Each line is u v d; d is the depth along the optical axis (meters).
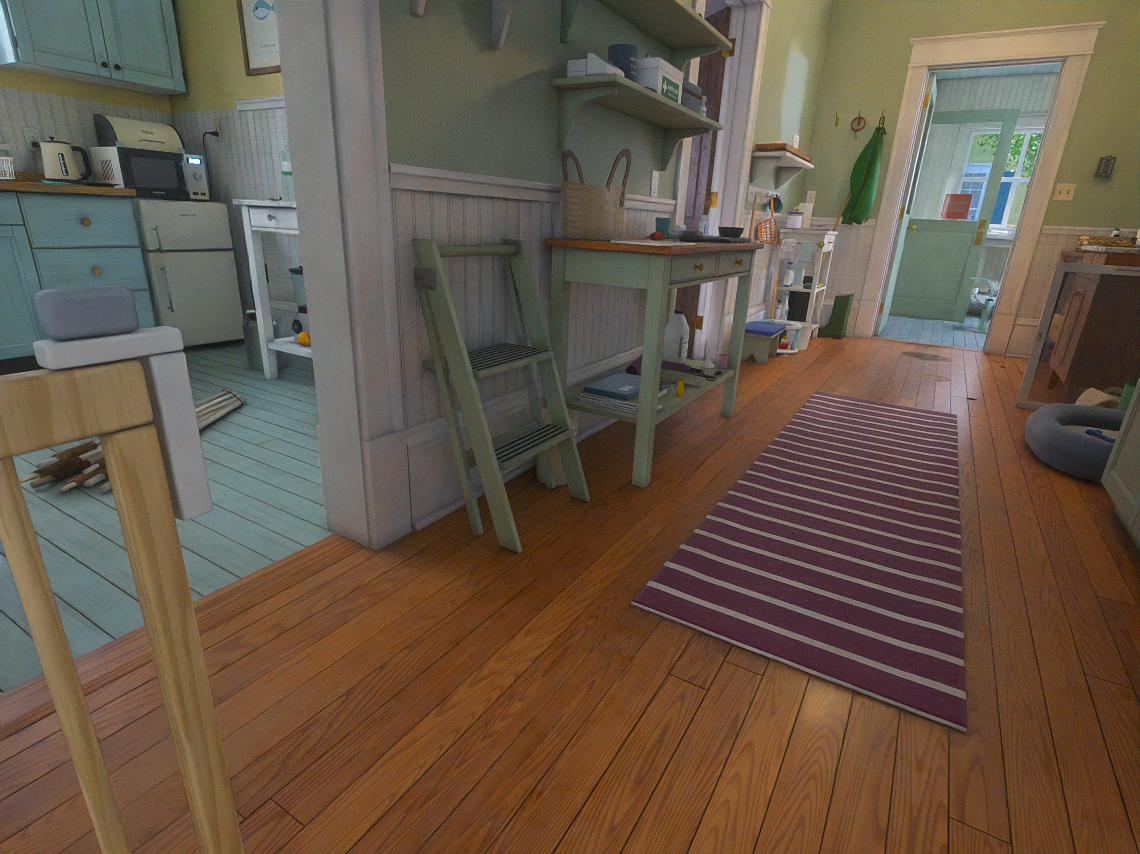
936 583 1.559
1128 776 1.032
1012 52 4.197
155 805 0.905
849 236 5.041
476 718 1.088
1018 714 1.156
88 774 0.422
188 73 3.587
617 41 2.144
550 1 1.785
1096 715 1.168
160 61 3.423
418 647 1.258
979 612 1.465
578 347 2.368
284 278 3.648
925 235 6.255
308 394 2.913
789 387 3.458
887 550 1.718
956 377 3.894
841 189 4.977
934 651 1.304
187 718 0.475
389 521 1.625
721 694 1.170
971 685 1.225
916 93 4.539
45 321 0.352
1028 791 0.996
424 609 1.380
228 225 3.621
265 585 1.430
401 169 1.424
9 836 0.852
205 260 3.551
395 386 1.547
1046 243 4.399
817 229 4.565
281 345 2.999
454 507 1.840
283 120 3.280
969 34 4.271
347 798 0.930
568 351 2.307
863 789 0.986
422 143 1.483
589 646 1.286
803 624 1.379
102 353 0.375
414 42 1.400
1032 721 1.141
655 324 1.875
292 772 0.968
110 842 0.445
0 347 2.863
